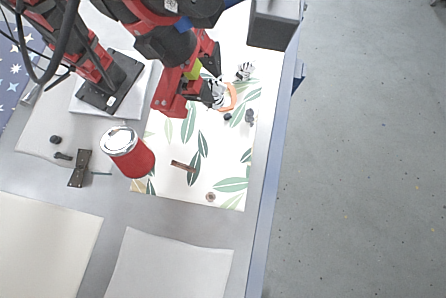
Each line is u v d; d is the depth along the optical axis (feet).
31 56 1.832
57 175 1.601
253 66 1.564
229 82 1.734
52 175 1.602
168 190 1.573
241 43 1.861
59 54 0.410
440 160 4.750
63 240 1.495
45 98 1.742
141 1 0.430
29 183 1.588
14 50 1.845
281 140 1.663
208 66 0.901
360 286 4.185
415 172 4.690
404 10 5.659
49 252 1.478
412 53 5.366
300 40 5.466
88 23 1.912
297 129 4.920
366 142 4.847
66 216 1.531
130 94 1.709
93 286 1.431
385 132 4.900
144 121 1.698
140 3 0.432
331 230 4.419
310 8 5.691
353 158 4.763
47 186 1.583
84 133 1.673
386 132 4.900
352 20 5.599
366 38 5.473
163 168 1.610
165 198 1.562
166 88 0.699
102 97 1.672
